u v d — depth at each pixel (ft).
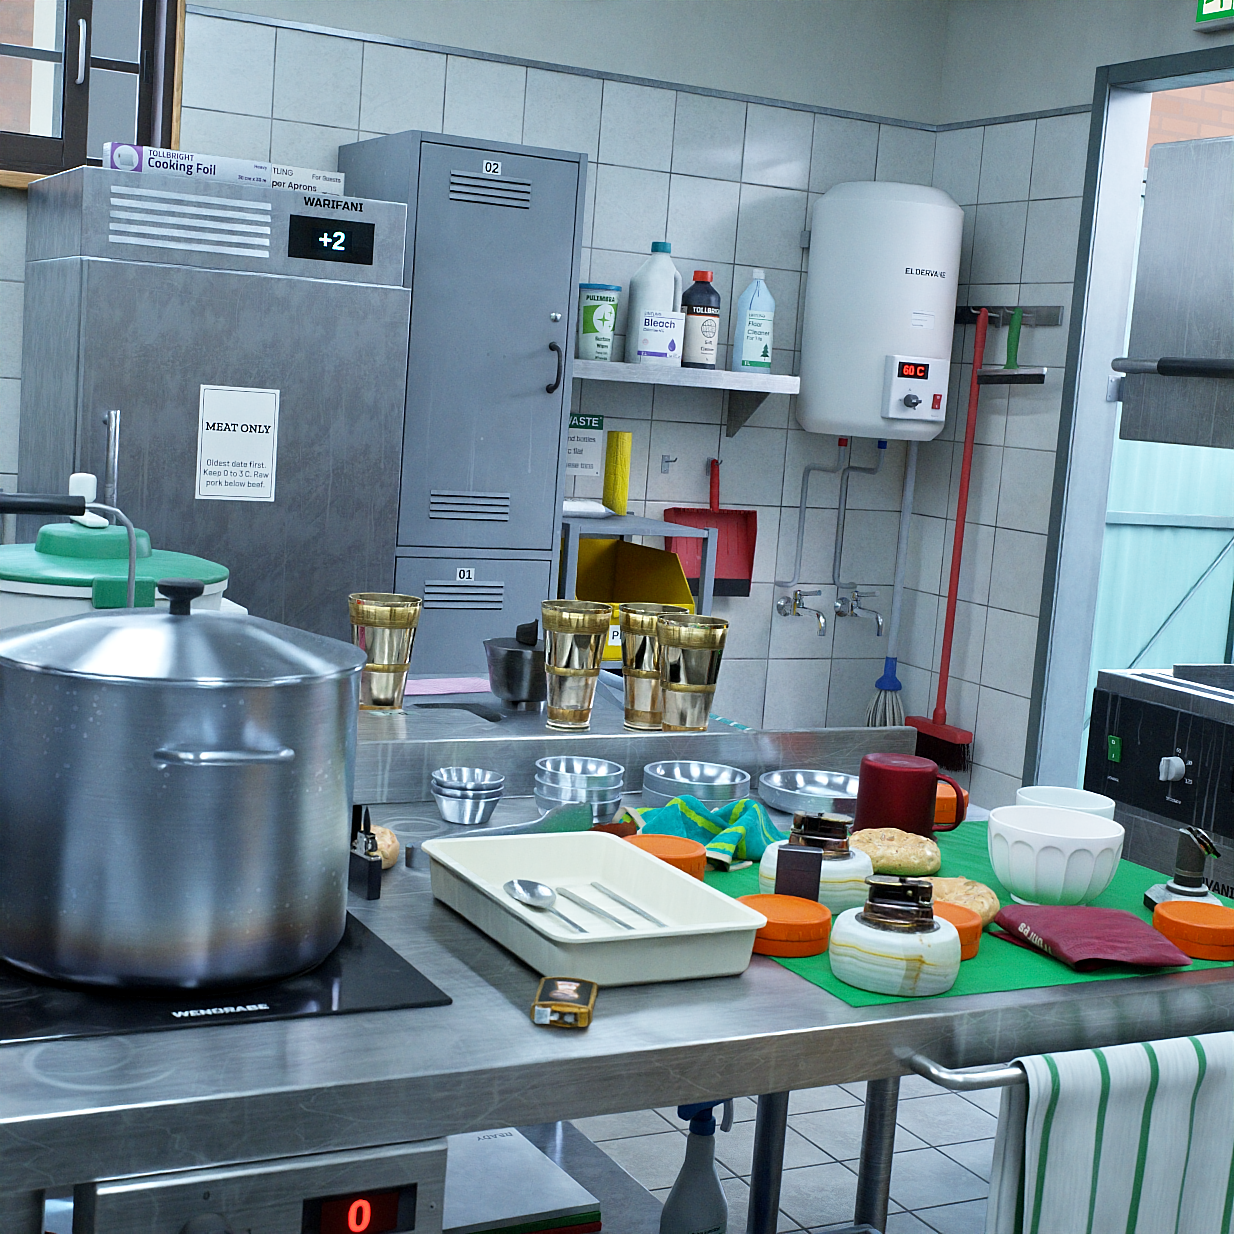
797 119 15.414
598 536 15.126
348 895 5.098
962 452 15.711
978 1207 10.014
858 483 16.220
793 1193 10.014
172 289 11.155
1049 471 14.744
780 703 16.179
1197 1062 4.644
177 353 11.223
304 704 4.194
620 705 8.298
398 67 13.795
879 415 14.753
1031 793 6.162
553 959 4.440
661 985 4.536
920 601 16.206
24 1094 3.596
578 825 5.874
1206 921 5.132
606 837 5.374
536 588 13.278
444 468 12.822
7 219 12.693
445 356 12.707
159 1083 3.699
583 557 14.940
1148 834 10.403
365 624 7.343
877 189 14.649
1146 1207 4.632
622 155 14.733
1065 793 6.181
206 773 4.070
